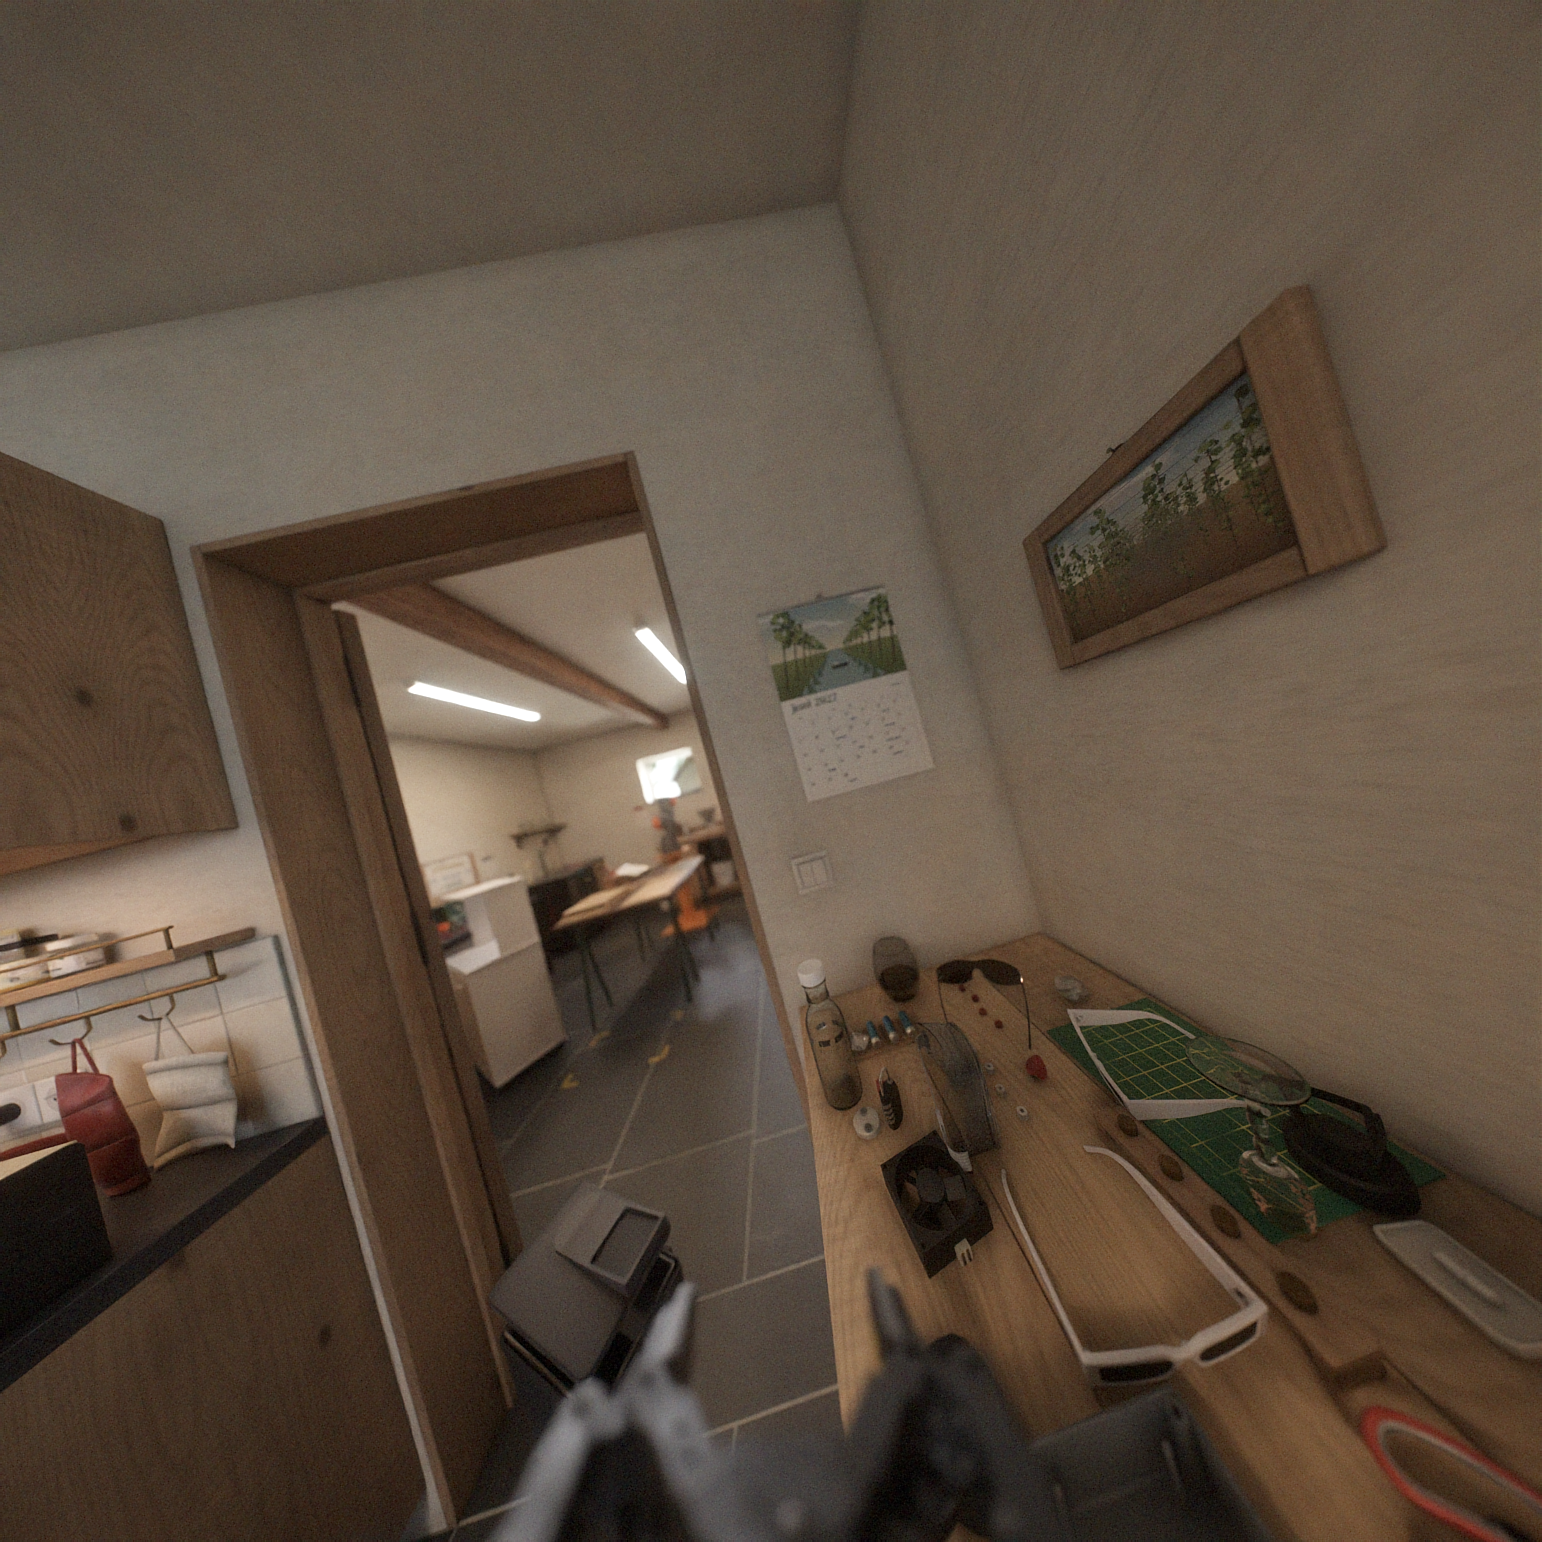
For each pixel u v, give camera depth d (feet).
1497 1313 0.746
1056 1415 0.773
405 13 1.647
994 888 2.499
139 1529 1.406
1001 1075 1.558
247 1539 1.611
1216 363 0.968
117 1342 1.465
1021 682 2.086
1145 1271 0.933
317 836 2.459
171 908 2.208
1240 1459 0.681
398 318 2.379
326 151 1.907
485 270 2.419
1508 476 0.686
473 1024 6.378
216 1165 1.998
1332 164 0.772
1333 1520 0.613
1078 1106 1.358
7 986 1.941
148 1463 1.457
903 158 1.892
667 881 8.451
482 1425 2.446
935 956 2.464
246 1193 1.867
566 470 2.401
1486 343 0.674
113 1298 1.481
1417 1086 1.003
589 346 2.444
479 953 7.067
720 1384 2.481
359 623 5.398
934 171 1.732
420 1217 2.437
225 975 2.073
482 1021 6.123
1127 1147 1.150
